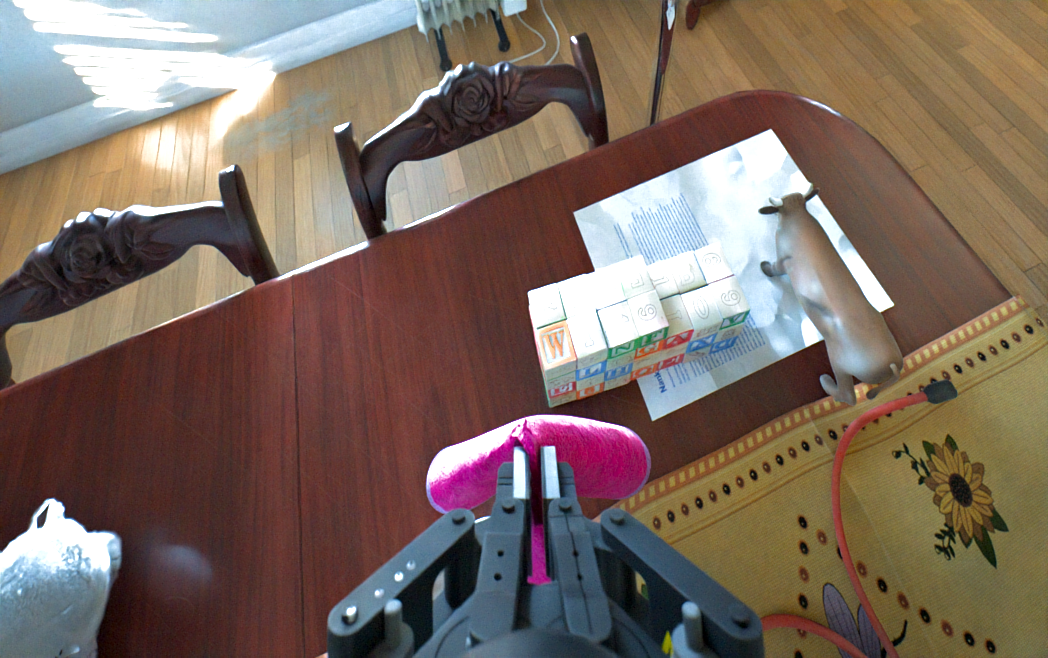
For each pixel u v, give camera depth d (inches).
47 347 57.60
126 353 26.38
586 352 19.56
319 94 74.00
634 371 22.28
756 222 26.42
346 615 6.16
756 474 20.63
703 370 22.95
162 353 26.16
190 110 75.14
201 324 26.77
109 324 58.24
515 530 7.42
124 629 20.26
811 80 65.76
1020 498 19.34
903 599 18.22
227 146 70.62
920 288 23.82
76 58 67.14
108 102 71.64
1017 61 63.87
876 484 20.07
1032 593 17.82
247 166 68.34
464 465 10.52
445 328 25.26
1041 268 50.52
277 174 67.08
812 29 70.34
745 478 20.60
